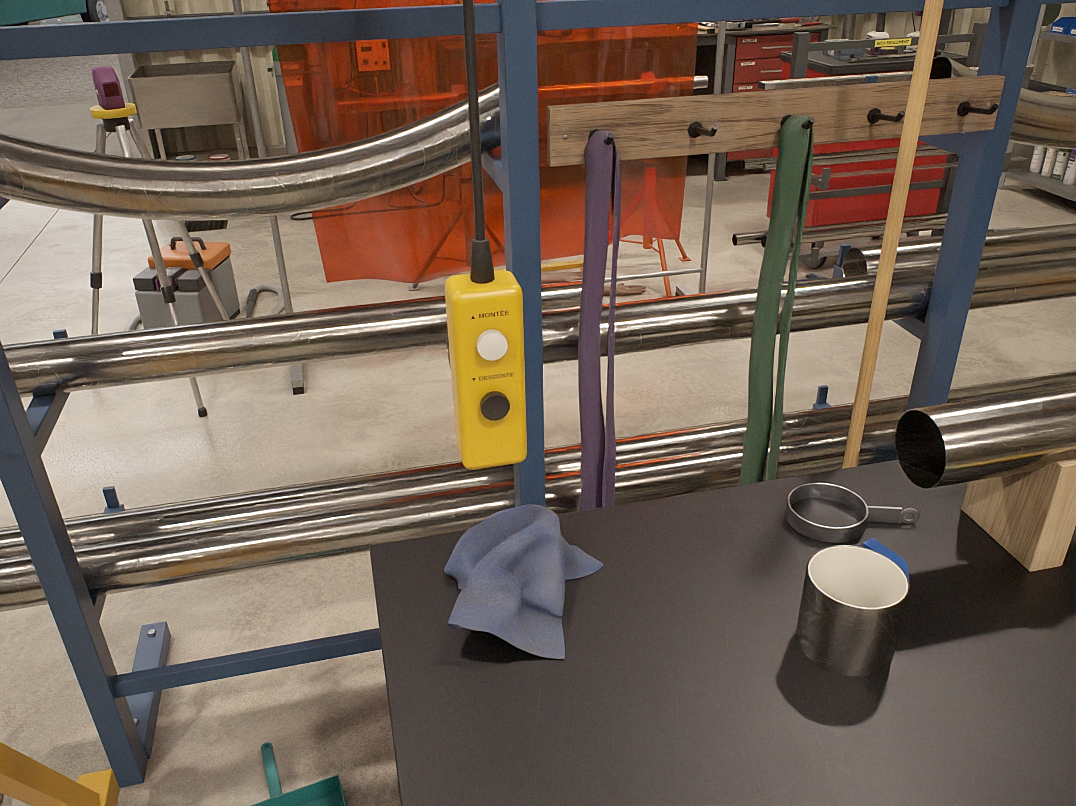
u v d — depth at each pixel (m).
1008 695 0.958
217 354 1.629
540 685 0.986
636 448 1.949
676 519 1.247
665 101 1.374
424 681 0.996
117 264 4.578
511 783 0.876
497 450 0.676
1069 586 1.107
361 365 3.485
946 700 0.954
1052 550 1.123
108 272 4.477
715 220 4.981
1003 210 5.022
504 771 0.889
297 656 1.778
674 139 1.406
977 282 1.791
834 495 1.275
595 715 0.948
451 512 1.777
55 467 2.885
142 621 2.242
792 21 5.343
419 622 1.079
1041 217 4.897
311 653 1.783
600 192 1.363
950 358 1.782
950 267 1.698
